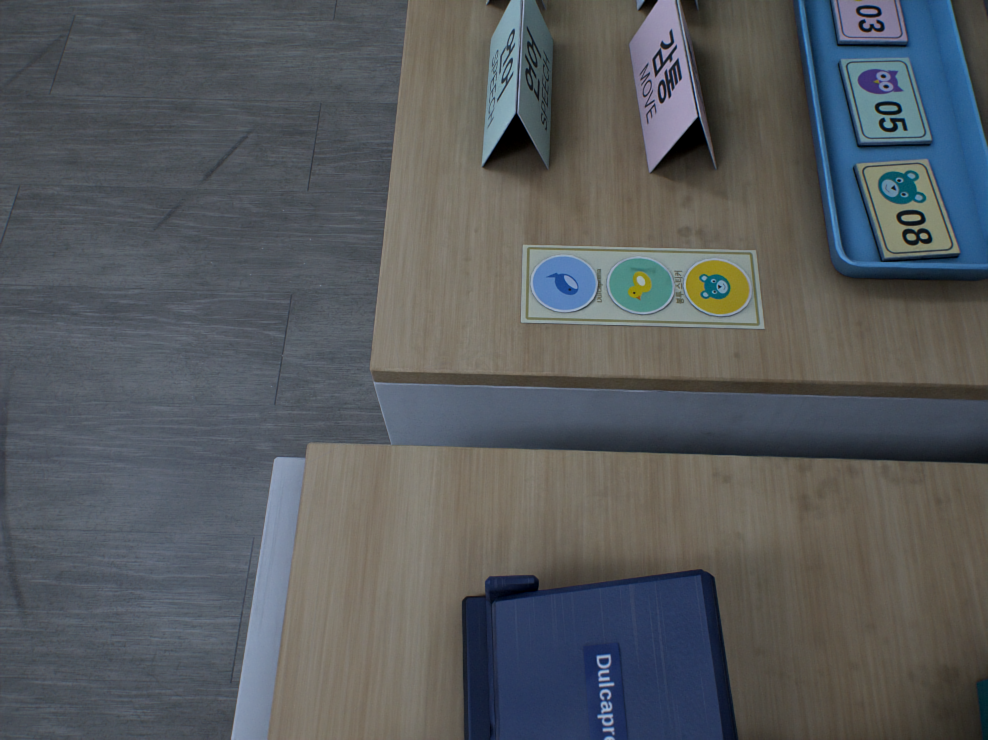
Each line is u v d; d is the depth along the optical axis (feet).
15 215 4.751
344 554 1.411
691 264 1.794
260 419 4.228
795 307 1.750
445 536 1.422
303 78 5.154
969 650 1.341
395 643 1.351
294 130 4.989
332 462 1.478
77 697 3.696
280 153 4.919
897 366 1.692
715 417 1.838
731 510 1.437
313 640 1.354
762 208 1.853
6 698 3.697
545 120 1.923
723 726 1.048
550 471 1.468
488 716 1.268
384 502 1.448
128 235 4.690
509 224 1.842
